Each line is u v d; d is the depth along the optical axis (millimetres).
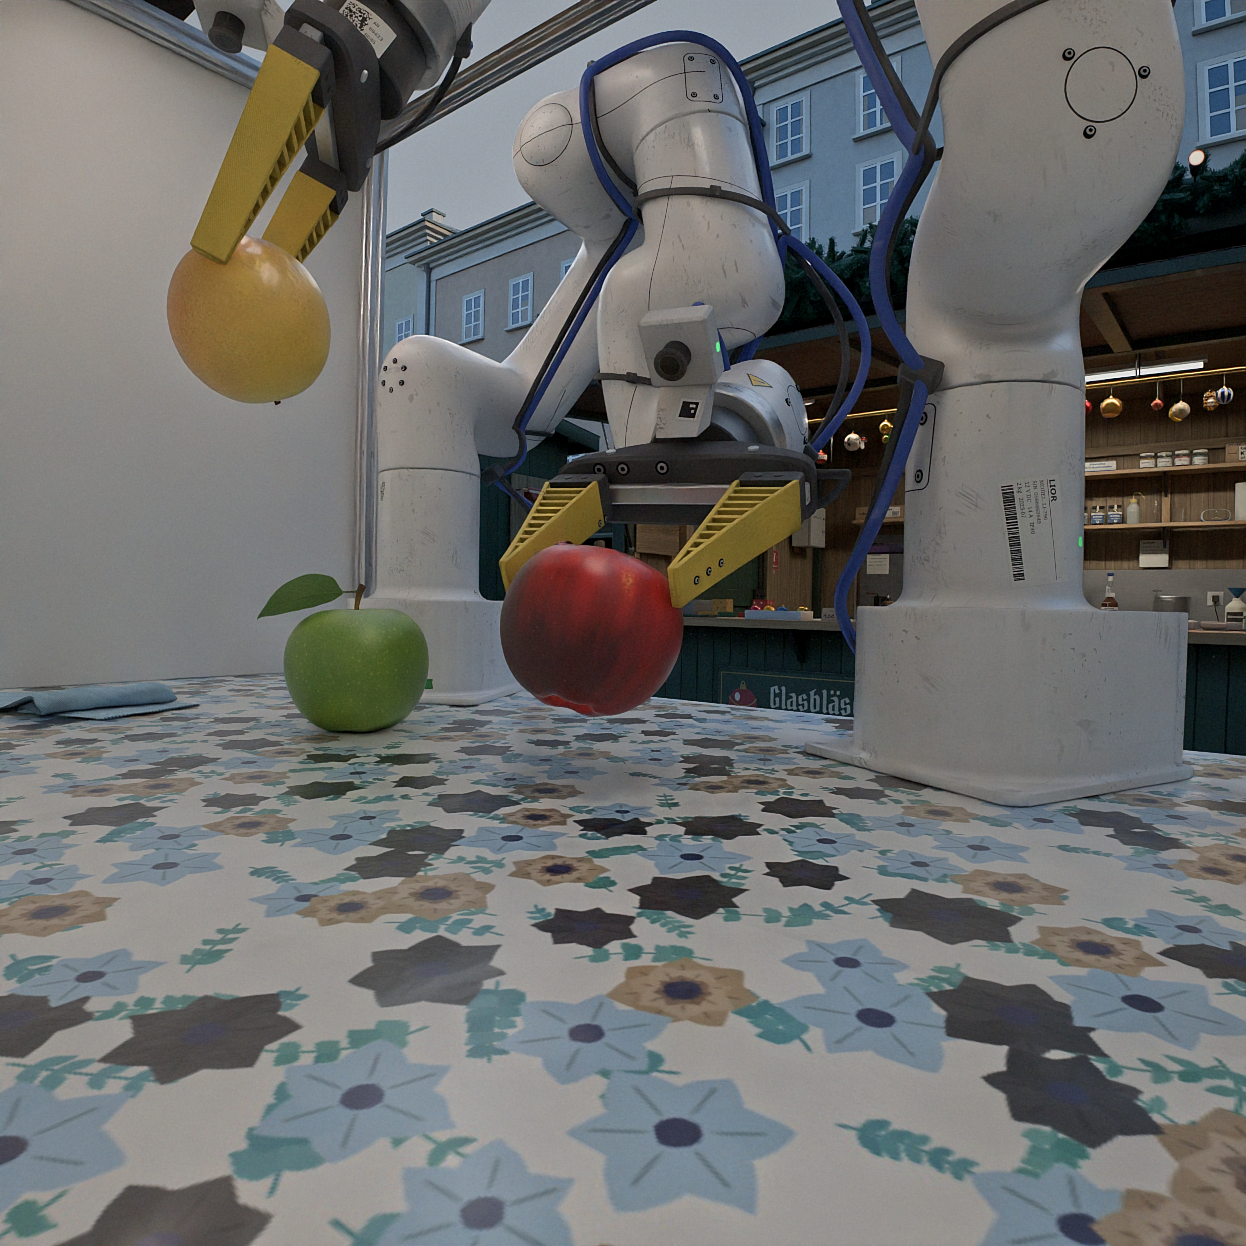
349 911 185
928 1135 107
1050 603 330
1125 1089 117
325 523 810
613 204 557
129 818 255
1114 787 316
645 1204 94
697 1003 145
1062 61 239
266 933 171
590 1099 115
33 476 602
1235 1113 110
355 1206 92
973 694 320
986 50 249
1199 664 2697
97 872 204
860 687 373
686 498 398
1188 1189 95
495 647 608
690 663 4028
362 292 827
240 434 736
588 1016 140
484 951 165
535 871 216
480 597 620
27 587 601
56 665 619
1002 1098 115
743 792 313
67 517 622
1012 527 333
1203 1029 133
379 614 429
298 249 436
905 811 286
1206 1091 115
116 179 638
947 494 347
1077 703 313
